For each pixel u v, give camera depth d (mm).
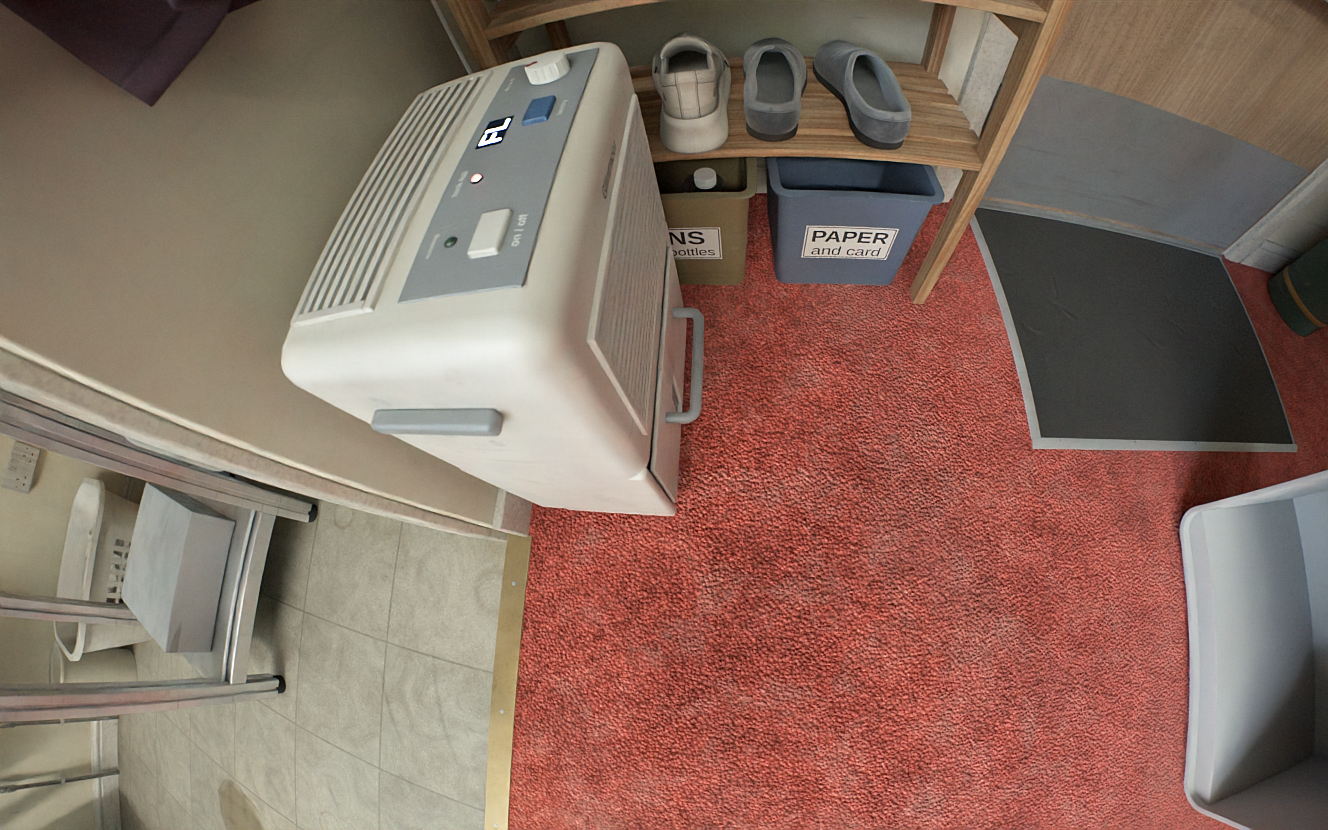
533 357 193
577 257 214
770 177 537
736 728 527
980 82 466
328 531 759
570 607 628
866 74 458
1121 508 482
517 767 557
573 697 582
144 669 767
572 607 628
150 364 168
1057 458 538
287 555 765
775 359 691
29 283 92
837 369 665
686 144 447
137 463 413
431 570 688
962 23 397
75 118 91
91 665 632
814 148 434
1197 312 520
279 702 658
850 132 440
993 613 496
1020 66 265
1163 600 412
